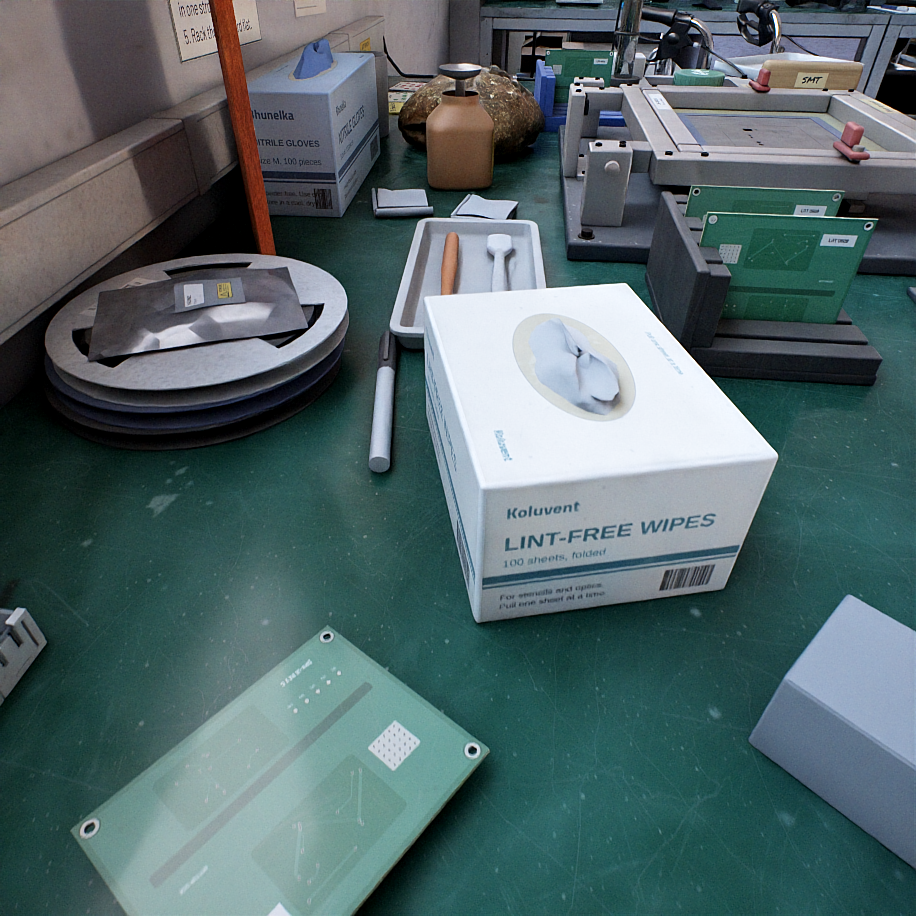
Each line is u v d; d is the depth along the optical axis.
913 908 0.188
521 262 0.549
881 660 0.206
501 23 2.063
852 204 0.612
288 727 0.219
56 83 0.430
